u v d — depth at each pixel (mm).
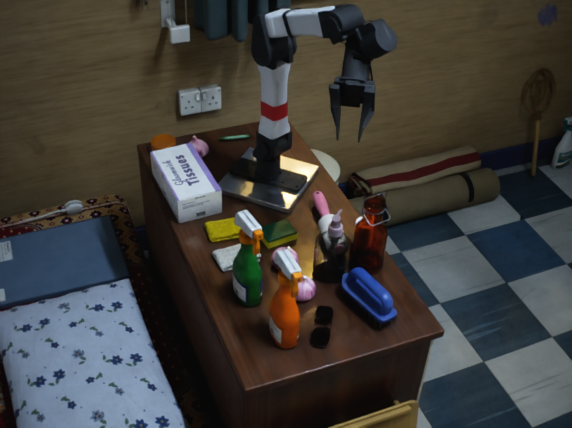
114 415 1669
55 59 2316
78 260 2214
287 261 1442
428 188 3056
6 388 1843
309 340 1583
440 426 2302
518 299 2755
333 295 1690
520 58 3069
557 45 3106
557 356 2535
